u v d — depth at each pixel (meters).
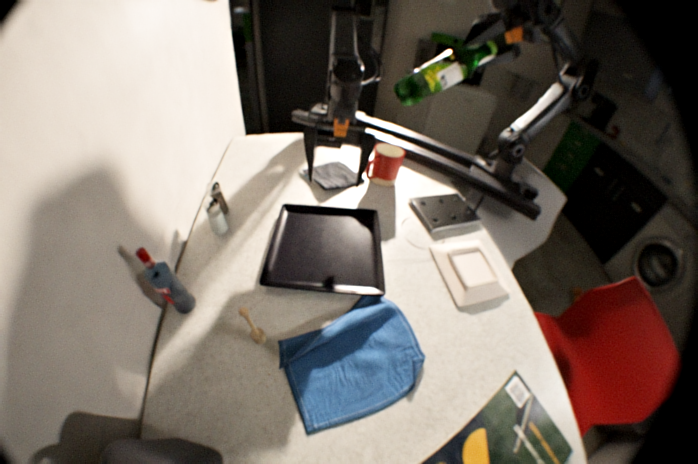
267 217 0.524
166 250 0.402
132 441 0.137
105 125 0.227
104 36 0.180
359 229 0.493
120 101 0.247
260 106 1.715
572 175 1.559
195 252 0.451
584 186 1.440
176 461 0.134
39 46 0.100
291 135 0.819
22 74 0.094
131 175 0.296
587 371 0.415
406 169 0.684
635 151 1.076
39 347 0.127
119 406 0.215
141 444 0.139
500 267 0.442
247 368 0.312
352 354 0.329
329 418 0.268
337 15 0.440
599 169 1.255
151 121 0.333
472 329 0.352
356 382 0.303
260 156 0.710
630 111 1.021
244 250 0.459
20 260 0.121
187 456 0.155
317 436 0.253
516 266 1.333
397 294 0.402
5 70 0.076
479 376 0.297
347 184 0.603
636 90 0.811
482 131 1.526
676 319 0.569
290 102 1.685
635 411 0.219
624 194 1.045
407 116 1.796
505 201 0.586
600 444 0.508
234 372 0.306
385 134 0.835
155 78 0.320
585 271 1.290
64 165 0.171
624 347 0.324
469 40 0.313
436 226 0.502
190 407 0.264
